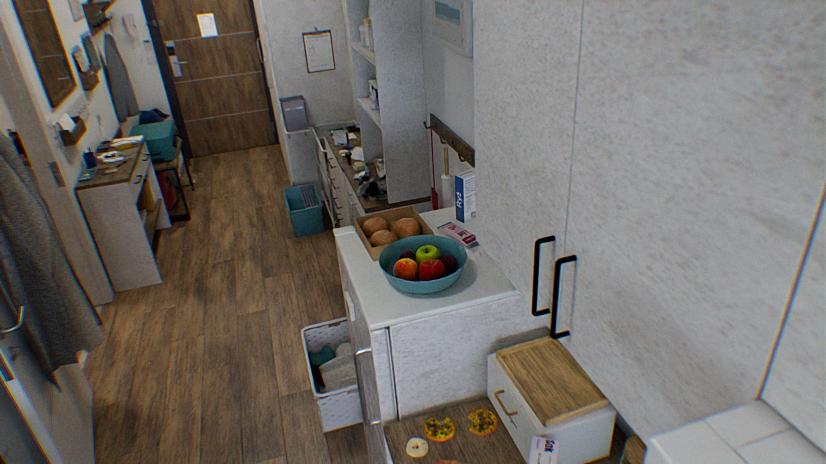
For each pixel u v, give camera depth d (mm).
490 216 1252
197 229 4666
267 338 3355
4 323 1961
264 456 2597
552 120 902
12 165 2274
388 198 2862
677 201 656
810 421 533
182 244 4454
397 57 2549
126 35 5469
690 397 701
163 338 3416
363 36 2902
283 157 6017
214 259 4215
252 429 2744
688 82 602
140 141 4202
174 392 3001
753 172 543
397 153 2763
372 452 2168
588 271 885
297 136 4679
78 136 3548
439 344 1531
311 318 3500
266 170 5721
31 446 2377
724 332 623
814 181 482
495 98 1100
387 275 1509
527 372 1487
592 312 898
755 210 549
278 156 6054
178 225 4754
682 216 653
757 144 532
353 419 2713
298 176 4840
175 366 3185
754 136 533
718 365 642
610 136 759
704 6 560
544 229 1006
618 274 805
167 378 3101
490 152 1179
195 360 3220
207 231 4623
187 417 2838
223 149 6242
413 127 2726
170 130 4739
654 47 642
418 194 2902
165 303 3745
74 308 2561
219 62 5826
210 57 5778
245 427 2758
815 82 463
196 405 2908
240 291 3815
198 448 2660
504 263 1226
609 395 897
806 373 527
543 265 1039
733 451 537
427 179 2878
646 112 678
